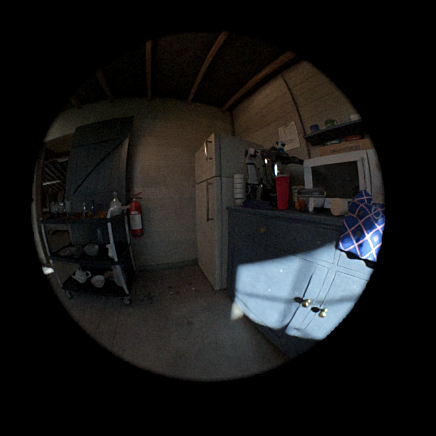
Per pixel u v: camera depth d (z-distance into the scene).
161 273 1.320
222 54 0.559
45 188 3.414
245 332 0.520
